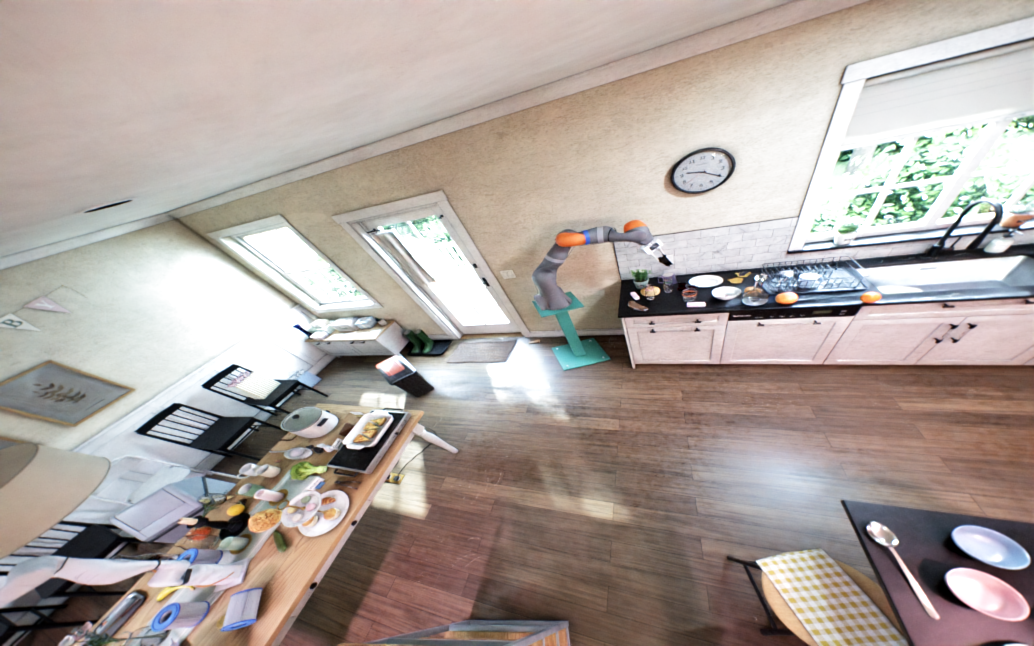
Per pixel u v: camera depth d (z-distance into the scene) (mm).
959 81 1381
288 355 3877
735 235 2112
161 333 2908
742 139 1657
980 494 1565
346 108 683
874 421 1967
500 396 2970
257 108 480
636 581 1619
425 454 2628
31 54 204
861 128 1575
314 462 1997
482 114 1767
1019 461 1632
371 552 2076
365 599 1859
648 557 1689
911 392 2056
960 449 1737
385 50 396
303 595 1392
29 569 1042
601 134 1760
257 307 3618
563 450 2340
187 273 3099
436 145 1984
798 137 1605
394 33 350
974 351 1926
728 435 2124
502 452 2457
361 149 2052
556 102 1672
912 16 1218
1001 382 1969
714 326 2166
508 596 1701
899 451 1802
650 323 2218
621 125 1705
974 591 823
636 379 2727
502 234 2478
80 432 2470
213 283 3275
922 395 2023
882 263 1989
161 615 1333
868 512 1013
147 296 2845
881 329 1917
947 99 1433
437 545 2008
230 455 3206
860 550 1508
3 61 202
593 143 1806
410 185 2261
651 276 2547
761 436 2064
